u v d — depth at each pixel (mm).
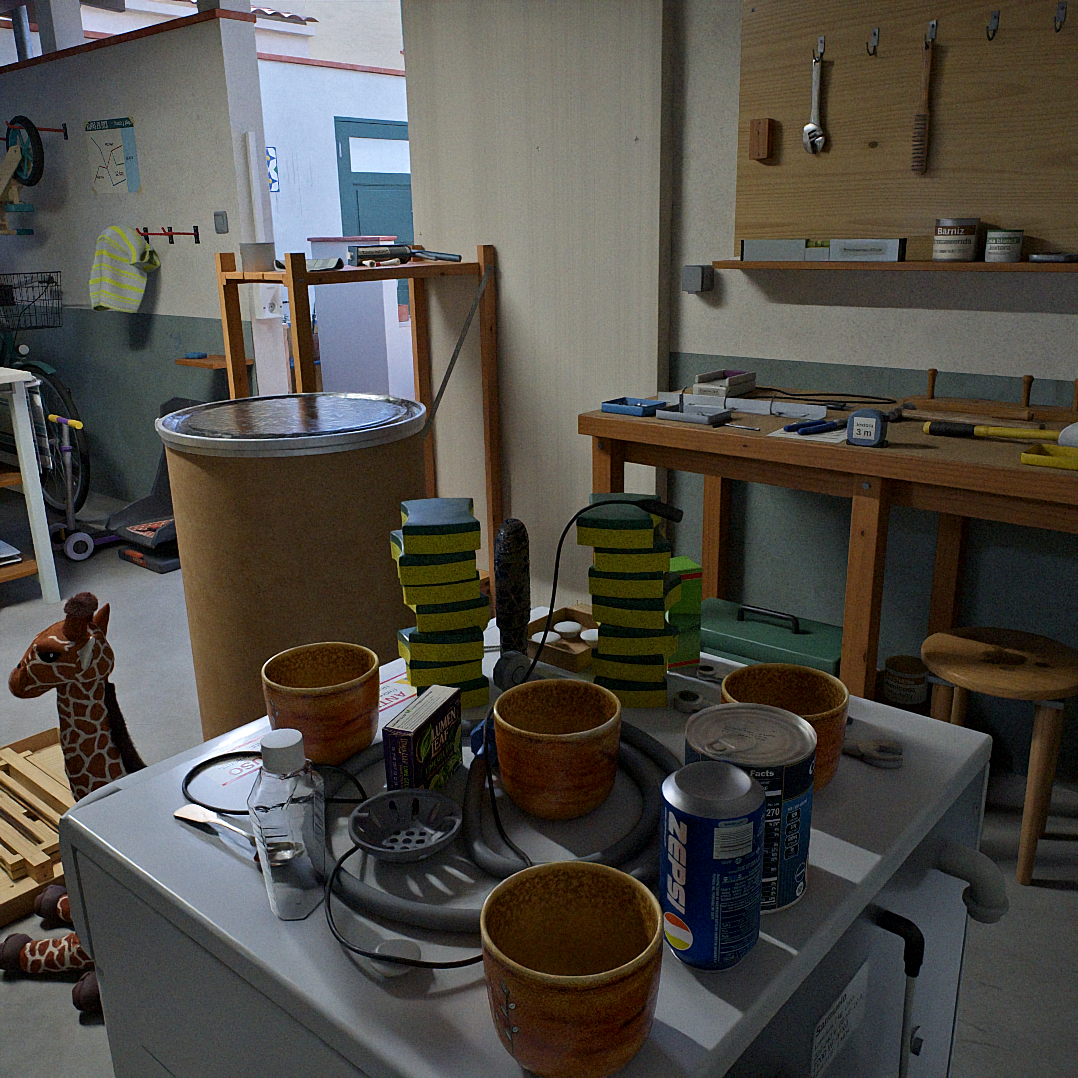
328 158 7393
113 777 1788
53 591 3728
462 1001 609
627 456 2362
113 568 4116
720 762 633
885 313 2398
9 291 4646
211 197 4046
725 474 2199
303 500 2028
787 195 2467
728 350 2694
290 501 2023
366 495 2086
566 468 3084
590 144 2752
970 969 1822
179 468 2090
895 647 2583
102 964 833
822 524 2635
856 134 2325
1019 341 2220
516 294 3049
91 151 4553
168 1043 779
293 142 7149
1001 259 2108
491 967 536
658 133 2609
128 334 4729
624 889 590
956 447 1894
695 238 2678
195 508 2083
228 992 684
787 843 667
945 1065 999
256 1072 685
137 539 4075
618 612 952
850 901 693
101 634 1760
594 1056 526
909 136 2251
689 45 2560
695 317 2735
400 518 2172
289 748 652
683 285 2673
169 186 4220
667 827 609
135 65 4172
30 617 3607
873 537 1952
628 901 590
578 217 2835
